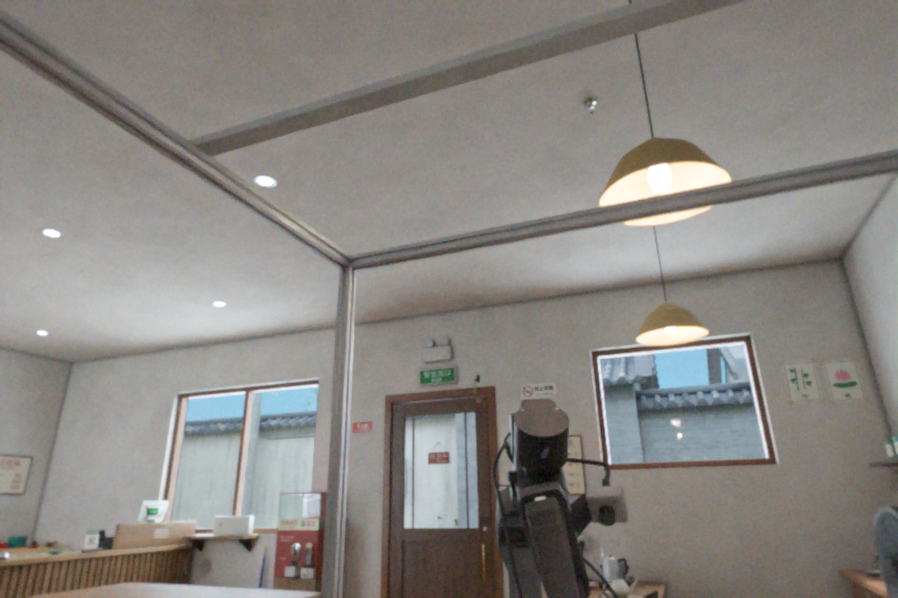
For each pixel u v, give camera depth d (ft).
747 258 13.860
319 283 14.928
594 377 15.301
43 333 18.681
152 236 12.187
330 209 11.211
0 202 10.738
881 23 7.036
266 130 2.896
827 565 12.095
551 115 8.601
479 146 9.317
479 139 9.138
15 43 2.202
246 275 14.327
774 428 13.252
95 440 20.694
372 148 9.318
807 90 8.172
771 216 11.813
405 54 7.384
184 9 6.658
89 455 20.562
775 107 8.516
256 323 18.083
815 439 12.898
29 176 9.922
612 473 14.176
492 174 10.118
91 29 6.912
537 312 16.247
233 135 2.931
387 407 16.916
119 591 8.094
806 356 13.495
